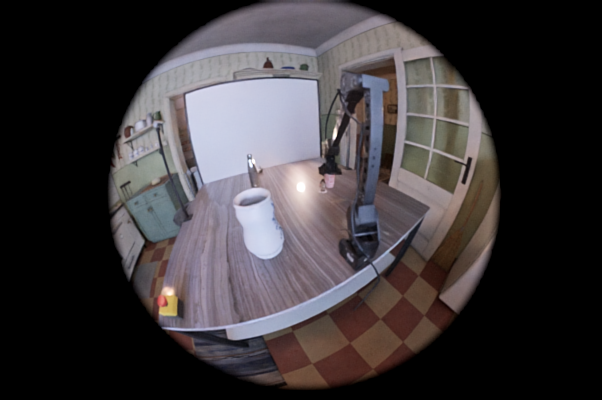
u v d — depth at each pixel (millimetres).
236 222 634
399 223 542
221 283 344
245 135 1174
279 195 854
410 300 708
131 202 902
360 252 366
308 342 589
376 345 477
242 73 1257
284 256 456
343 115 412
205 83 1266
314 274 387
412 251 1147
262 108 1128
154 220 1201
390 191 807
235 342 434
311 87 1215
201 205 797
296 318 617
